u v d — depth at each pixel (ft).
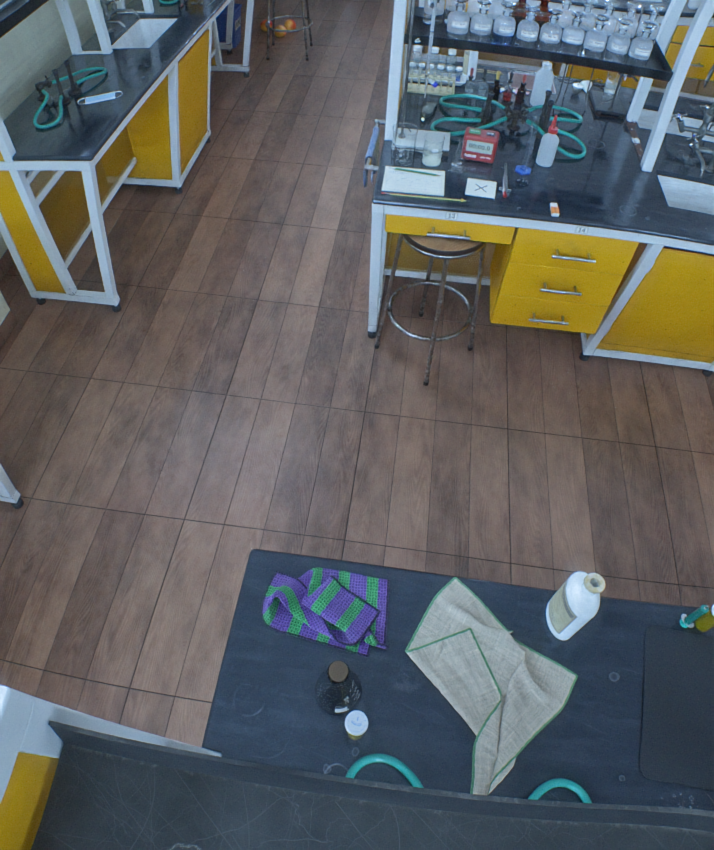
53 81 7.867
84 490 7.363
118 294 9.386
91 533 7.035
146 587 6.679
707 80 7.220
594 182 6.848
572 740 3.479
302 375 8.536
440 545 7.061
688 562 7.015
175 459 7.655
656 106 8.185
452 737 3.483
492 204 6.517
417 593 3.977
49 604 6.526
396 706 3.575
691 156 7.384
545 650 3.787
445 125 7.481
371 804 1.400
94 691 6.020
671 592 6.797
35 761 1.359
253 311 9.246
